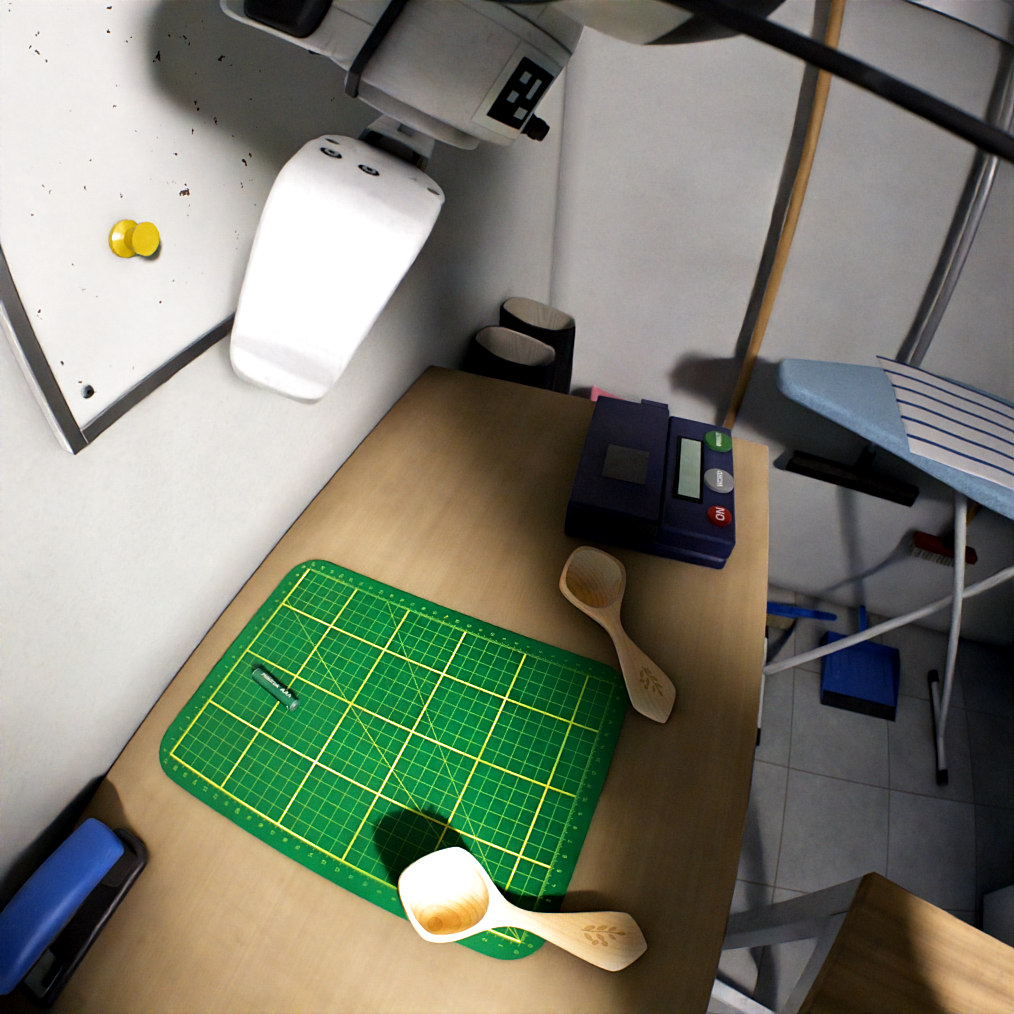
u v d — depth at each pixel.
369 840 0.306
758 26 0.072
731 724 0.370
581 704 0.380
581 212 1.072
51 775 0.270
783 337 1.089
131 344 0.268
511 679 0.394
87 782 0.302
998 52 0.538
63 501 0.261
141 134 0.222
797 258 0.968
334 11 0.142
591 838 0.314
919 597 1.387
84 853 0.239
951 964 0.244
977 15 0.507
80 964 0.218
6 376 0.208
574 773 0.344
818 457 1.192
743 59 0.758
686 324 1.157
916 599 1.396
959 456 0.647
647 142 0.928
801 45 0.069
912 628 1.447
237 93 0.270
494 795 0.332
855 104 0.731
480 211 0.717
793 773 1.158
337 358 0.173
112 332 0.253
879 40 0.634
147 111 0.219
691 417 1.310
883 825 1.036
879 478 1.148
